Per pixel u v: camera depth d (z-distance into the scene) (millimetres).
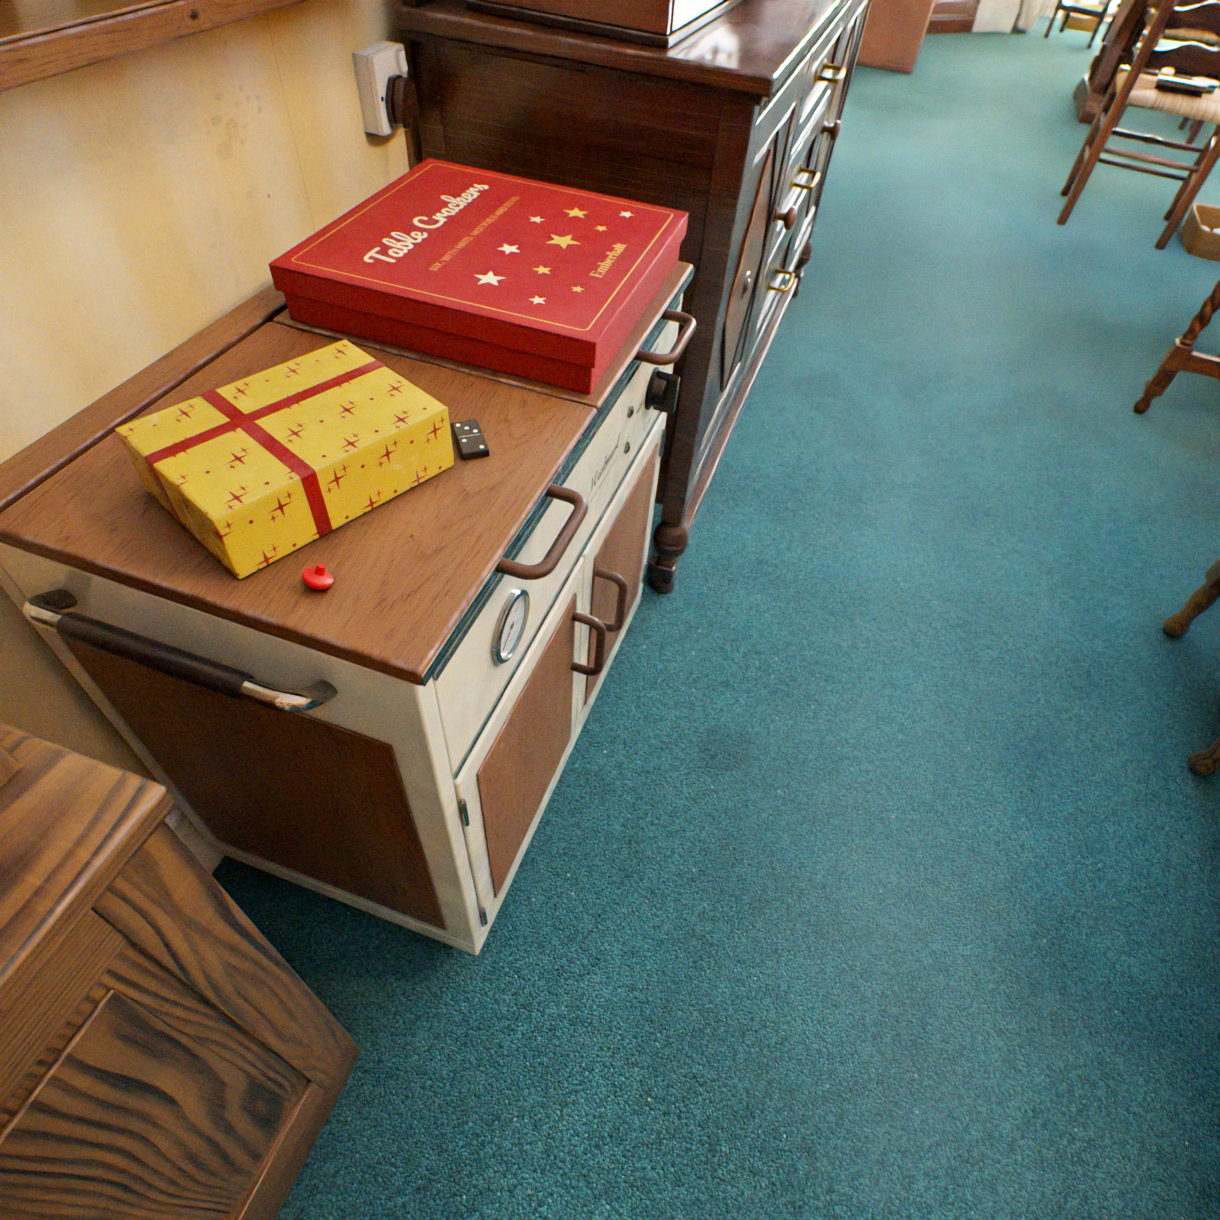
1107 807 1331
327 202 977
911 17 4344
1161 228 3187
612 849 1210
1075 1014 1100
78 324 708
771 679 1460
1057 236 3042
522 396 729
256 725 666
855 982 1105
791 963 1116
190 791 875
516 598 667
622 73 928
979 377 2268
